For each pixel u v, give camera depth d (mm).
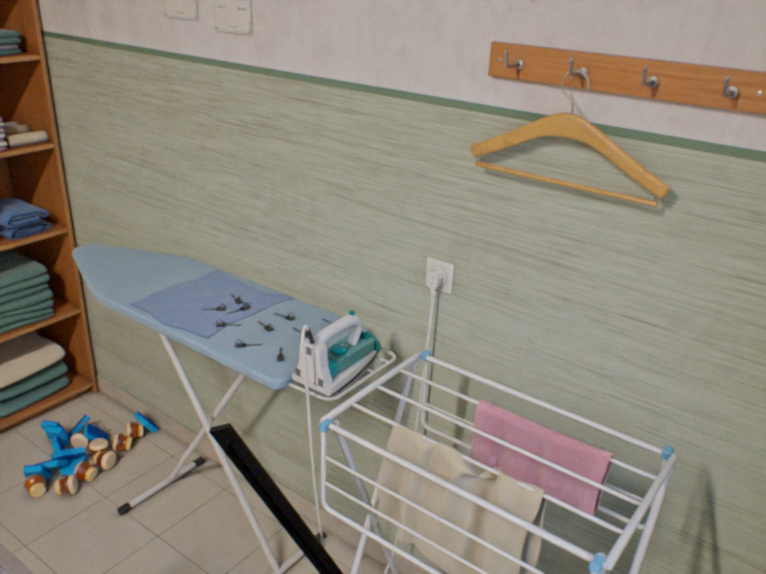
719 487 1544
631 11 1341
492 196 1652
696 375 1494
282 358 1801
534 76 1479
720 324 1429
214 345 1852
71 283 2967
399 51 1678
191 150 2261
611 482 1708
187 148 2269
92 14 2344
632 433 1630
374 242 1918
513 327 1734
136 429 2861
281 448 2490
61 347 3060
